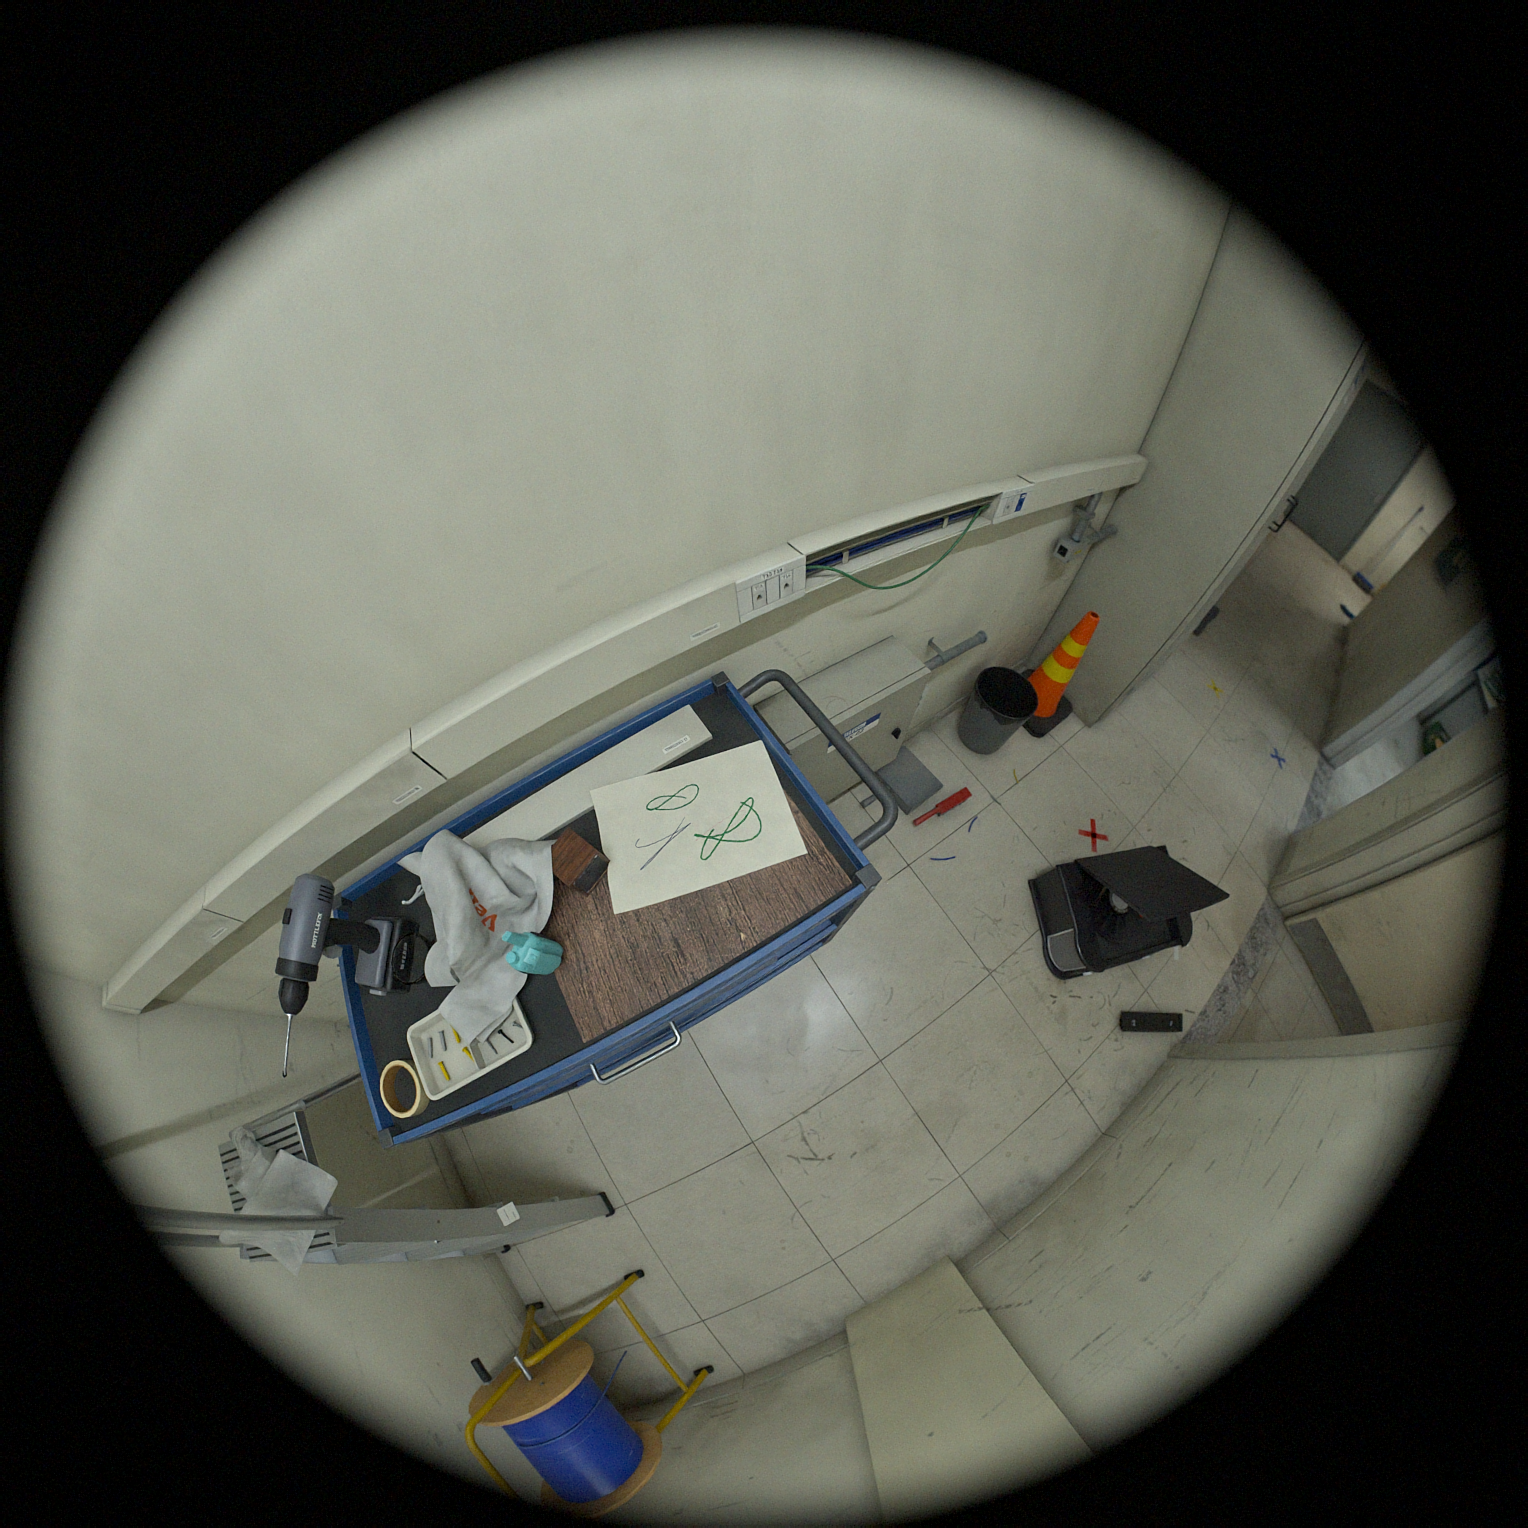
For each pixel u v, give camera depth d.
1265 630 1.911
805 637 0.832
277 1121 0.395
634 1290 0.816
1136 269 0.362
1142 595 1.132
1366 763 1.366
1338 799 1.301
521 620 0.491
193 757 0.303
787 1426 0.433
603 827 0.659
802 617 0.780
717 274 0.280
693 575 0.584
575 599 0.513
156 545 0.164
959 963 1.245
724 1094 1.116
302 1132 0.399
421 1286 0.564
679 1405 0.529
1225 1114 0.608
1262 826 1.314
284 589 0.285
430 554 0.365
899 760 1.602
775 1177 0.990
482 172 0.123
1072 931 1.103
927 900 1.350
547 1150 1.035
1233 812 1.365
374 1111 0.430
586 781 0.691
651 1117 1.089
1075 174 0.210
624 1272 0.846
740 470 0.487
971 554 0.897
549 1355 0.529
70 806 0.183
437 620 0.423
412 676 0.452
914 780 1.558
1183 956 1.141
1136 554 1.076
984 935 1.278
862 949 1.295
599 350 0.300
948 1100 1.054
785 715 0.900
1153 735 1.579
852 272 0.318
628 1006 0.532
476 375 0.262
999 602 1.169
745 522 0.556
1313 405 0.370
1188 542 0.895
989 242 0.309
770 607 0.646
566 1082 0.739
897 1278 0.802
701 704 0.762
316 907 0.412
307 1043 0.785
